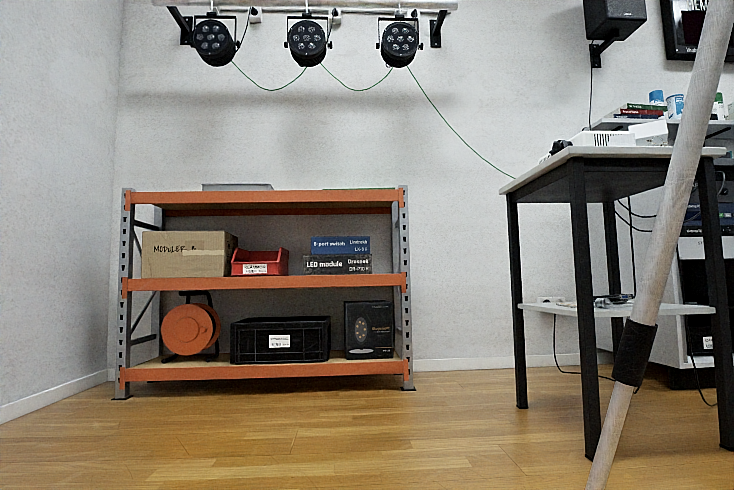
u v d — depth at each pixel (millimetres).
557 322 2124
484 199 2165
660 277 356
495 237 2148
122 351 1647
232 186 1813
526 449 1076
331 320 2056
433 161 2168
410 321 1730
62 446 1145
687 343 1702
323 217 2104
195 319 1784
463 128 2196
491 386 1730
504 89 2232
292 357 1715
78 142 1783
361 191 1769
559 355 2096
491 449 1084
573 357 2100
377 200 1769
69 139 1723
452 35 2245
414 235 2123
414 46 1858
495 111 2217
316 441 1169
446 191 2156
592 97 2260
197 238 1751
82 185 1809
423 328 2080
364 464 1013
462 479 923
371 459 1041
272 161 2116
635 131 1156
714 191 1079
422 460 1028
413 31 1865
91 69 1877
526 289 2131
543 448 1079
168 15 2159
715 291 1057
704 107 332
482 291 2116
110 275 2012
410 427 1266
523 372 1430
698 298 1858
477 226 2148
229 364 1709
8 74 1398
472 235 2142
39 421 1362
